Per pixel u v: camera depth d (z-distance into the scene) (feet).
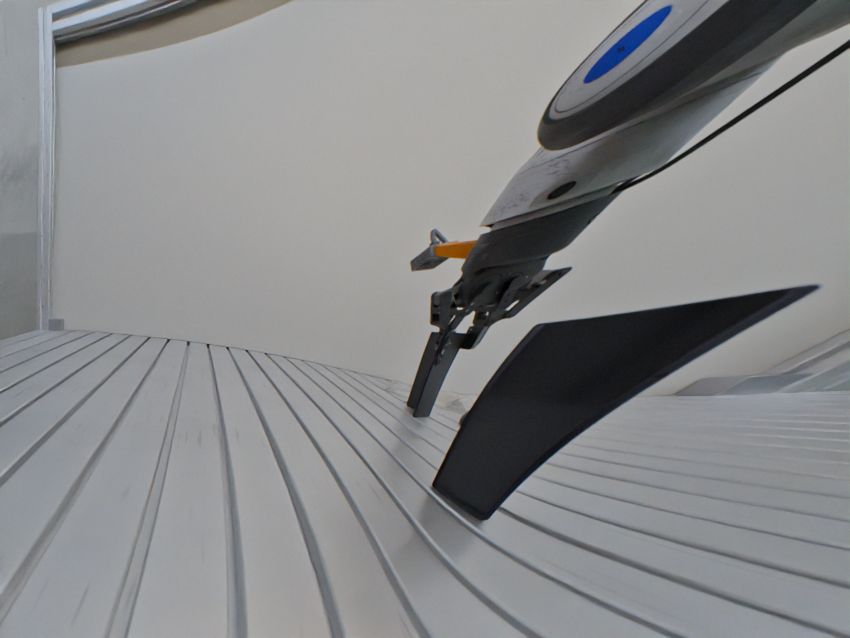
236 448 1.252
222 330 3.482
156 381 2.031
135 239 3.343
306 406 1.805
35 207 4.775
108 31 2.553
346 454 1.259
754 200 2.243
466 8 2.140
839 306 2.363
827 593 0.691
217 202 2.939
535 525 0.850
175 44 2.469
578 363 0.738
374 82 2.278
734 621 0.606
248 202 2.845
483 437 0.874
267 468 1.122
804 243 2.286
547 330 0.791
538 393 0.779
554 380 0.761
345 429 1.524
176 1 2.362
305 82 2.353
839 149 2.173
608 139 1.278
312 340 3.215
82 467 1.094
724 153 2.196
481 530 0.813
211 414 1.567
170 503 0.931
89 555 0.753
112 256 3.485
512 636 0.525
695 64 1.047
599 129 1.137
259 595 0.649
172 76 2.551
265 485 1.024
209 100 2.550
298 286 3.042
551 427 0.749
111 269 3.547
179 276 3.382
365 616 0.576
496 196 2.342
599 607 0.600
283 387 2.146
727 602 0.645
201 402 1.718
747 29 1.016
